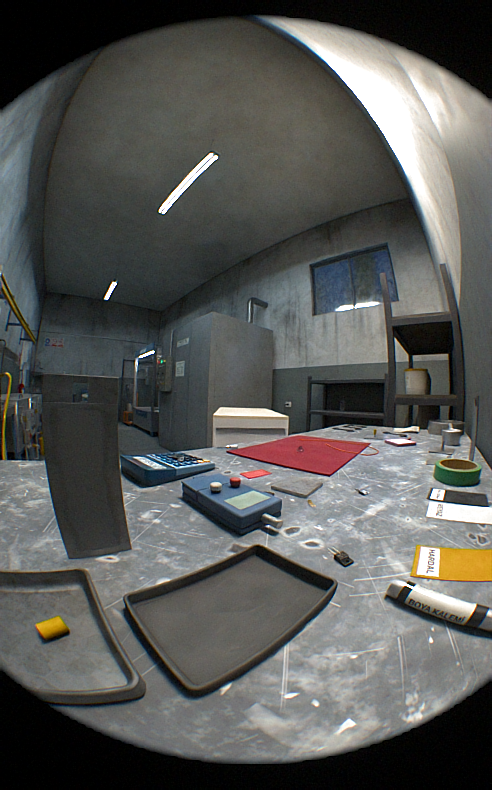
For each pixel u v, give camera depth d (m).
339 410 3.115
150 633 0.069
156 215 3.051
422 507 0.220
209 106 1.085
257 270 4.435
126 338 7.160
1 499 0.142
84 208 2.387
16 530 0.111
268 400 3.831
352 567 0.141
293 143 1.672
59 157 1.124
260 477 0.380
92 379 0.143
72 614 0.060
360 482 0.340
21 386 3.264
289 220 3.315
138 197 2.517
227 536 0.198
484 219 0.169
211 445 3.038
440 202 0.434
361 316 2.911
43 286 4.313
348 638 0.070
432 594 0.073
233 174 2.287
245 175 2.310
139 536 0.176
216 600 0.109
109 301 6.615
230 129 1.475
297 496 0.300
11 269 1.729
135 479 0.321
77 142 1.035
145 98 0.765
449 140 0.103
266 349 3.795
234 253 4.482
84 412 0.138
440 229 0.680
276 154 1.891
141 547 0.160
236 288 4.893
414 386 1.133
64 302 5.489
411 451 0.516
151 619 0.081
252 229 3.637
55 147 0.910
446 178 0.243
